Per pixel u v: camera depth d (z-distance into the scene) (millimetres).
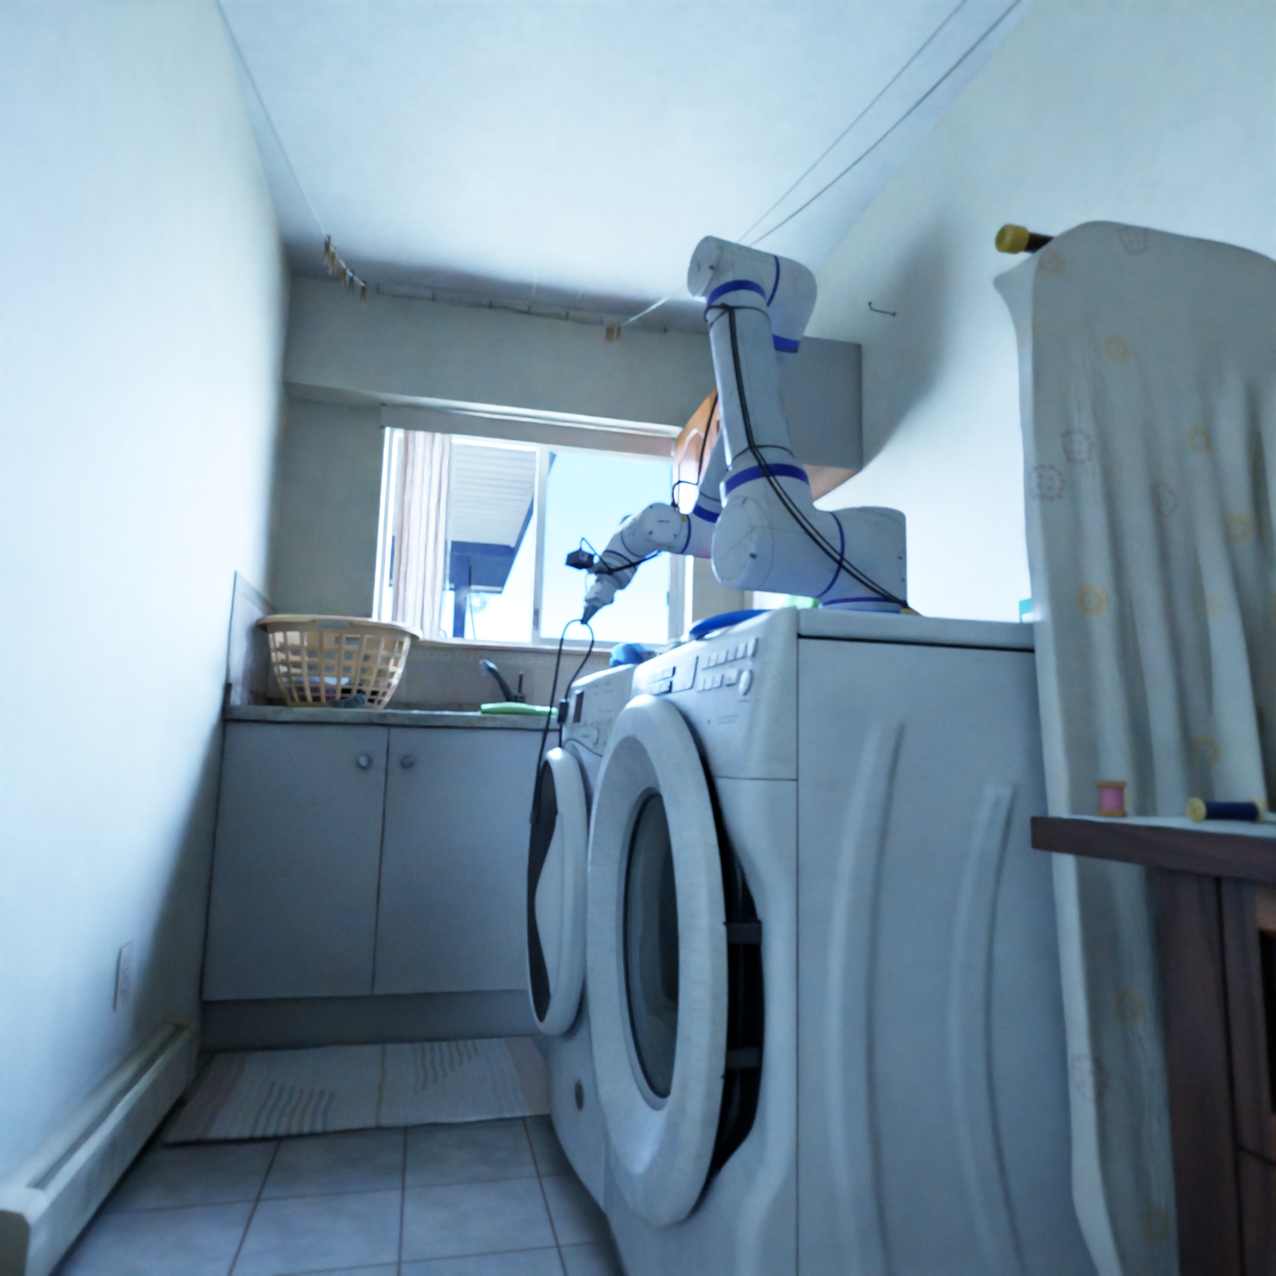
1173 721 967
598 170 2498
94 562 1449
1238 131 1395
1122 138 1639
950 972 952
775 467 1514
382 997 2492
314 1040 2437
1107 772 943
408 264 2999
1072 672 951
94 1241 1437
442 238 2844
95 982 1565
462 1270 1382
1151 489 1023
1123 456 1027
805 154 2412
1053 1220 943
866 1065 911
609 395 3307
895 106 2230
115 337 1483
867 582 1537
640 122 2307
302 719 2451
